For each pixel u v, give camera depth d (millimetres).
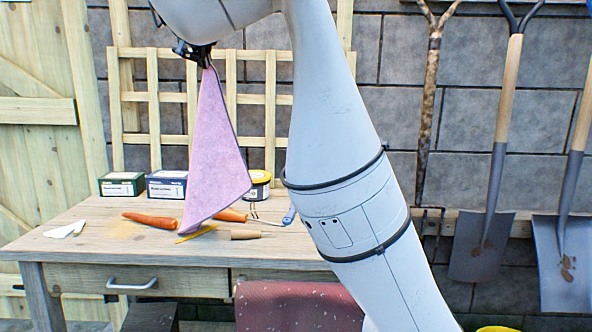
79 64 1214
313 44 230
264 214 964
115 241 800
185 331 1316
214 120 756
